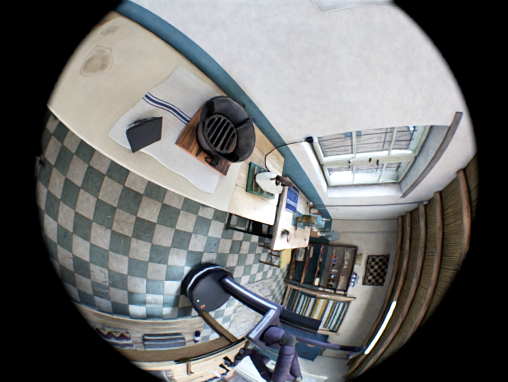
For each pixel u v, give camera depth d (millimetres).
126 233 653
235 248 1612
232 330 1235
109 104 165
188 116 392
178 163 368
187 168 393
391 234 1833
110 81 141
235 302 1450
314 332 423
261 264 2036
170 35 234
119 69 150
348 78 323
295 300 2385
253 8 167
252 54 349
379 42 124
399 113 313
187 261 1064
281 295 2643
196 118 394
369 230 2289
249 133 484
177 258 988
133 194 758
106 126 173
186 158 391
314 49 273
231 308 1364
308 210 1789
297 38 253
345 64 278
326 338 1203
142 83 238
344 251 2475
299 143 795
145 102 262
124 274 515
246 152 459
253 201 670
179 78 343
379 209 1571
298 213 1449
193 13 163
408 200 973
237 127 488
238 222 1701
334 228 2924
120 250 565
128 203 713
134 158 255
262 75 434
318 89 425
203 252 1235
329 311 1727
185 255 1063
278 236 1055
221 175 506
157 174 312
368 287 1584
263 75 433
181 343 411
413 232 1043
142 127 211
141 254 716
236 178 571
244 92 534
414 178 637
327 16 138
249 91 524
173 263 941
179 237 1052
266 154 794
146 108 269
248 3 148
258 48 321
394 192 1003
